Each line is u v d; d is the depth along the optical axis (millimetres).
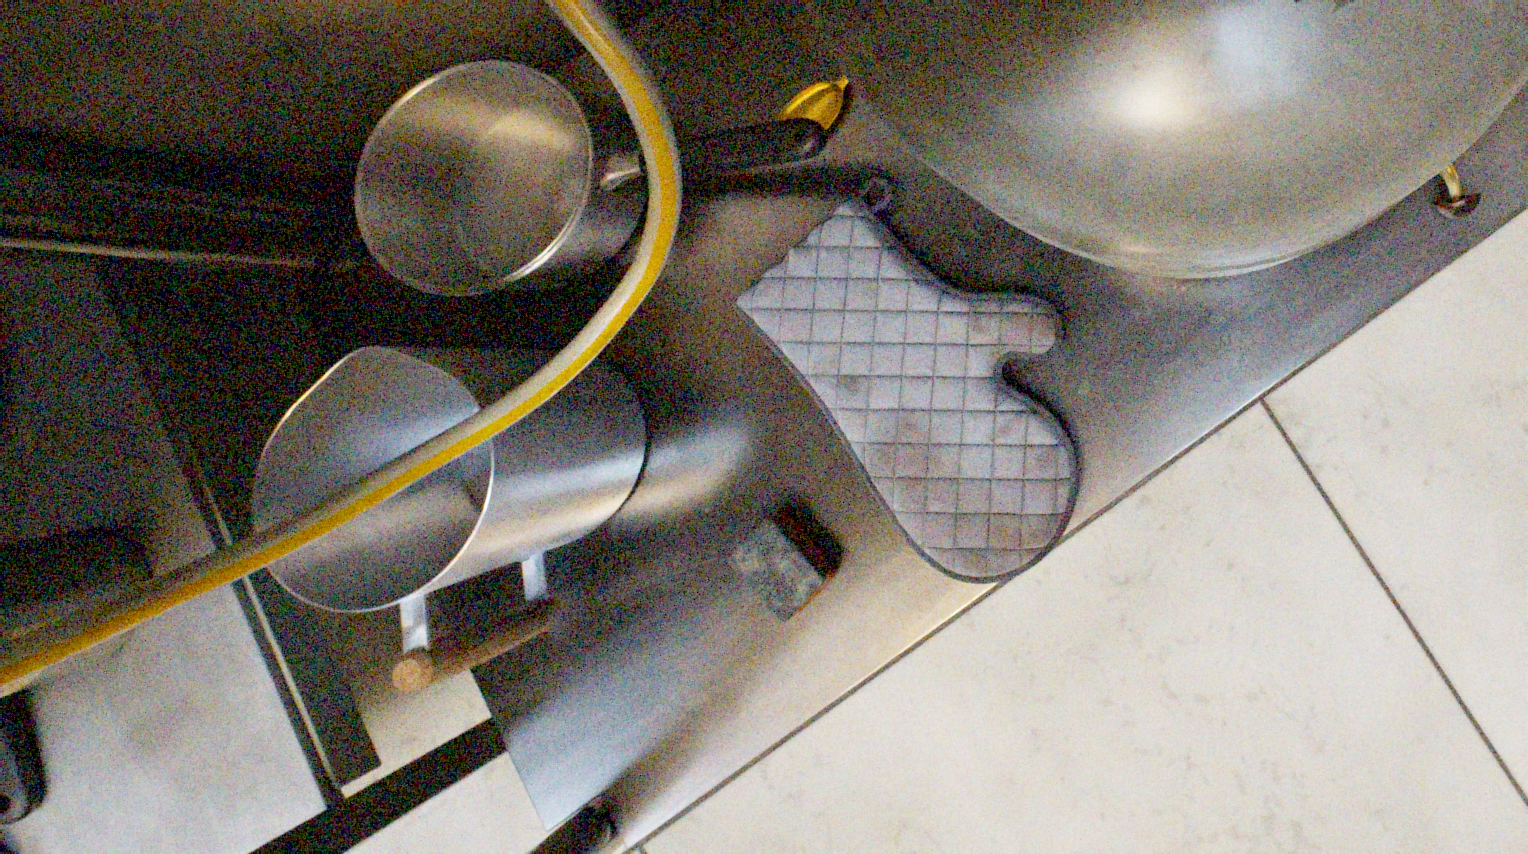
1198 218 345
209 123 686
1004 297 668
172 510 568
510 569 646
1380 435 830
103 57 592
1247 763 776
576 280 678
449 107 663
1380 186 355
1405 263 692
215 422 604
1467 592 804
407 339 677
